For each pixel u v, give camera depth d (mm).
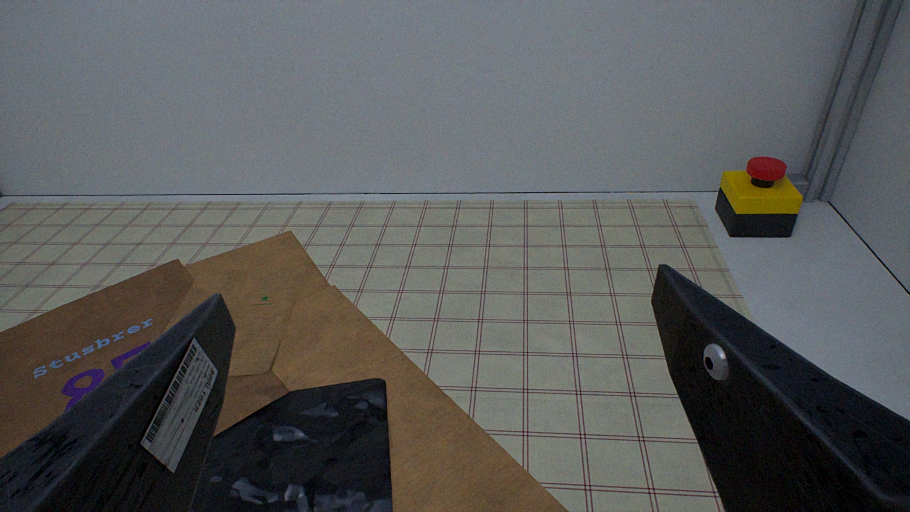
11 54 740
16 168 844
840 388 79
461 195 787
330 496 416
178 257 700
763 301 569
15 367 554
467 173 774
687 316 100
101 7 692
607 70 676
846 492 68
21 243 752
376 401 486
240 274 658
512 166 762
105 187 848
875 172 621
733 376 88
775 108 682
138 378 91
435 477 426
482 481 421
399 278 636
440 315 580
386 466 434
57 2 694
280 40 694
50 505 71
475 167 768
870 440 70
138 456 87
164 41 709
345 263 667
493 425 463
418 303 598
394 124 743
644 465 425
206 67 724
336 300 606
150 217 789
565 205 746
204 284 644
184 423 98
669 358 110
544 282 614
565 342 537
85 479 77
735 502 94
